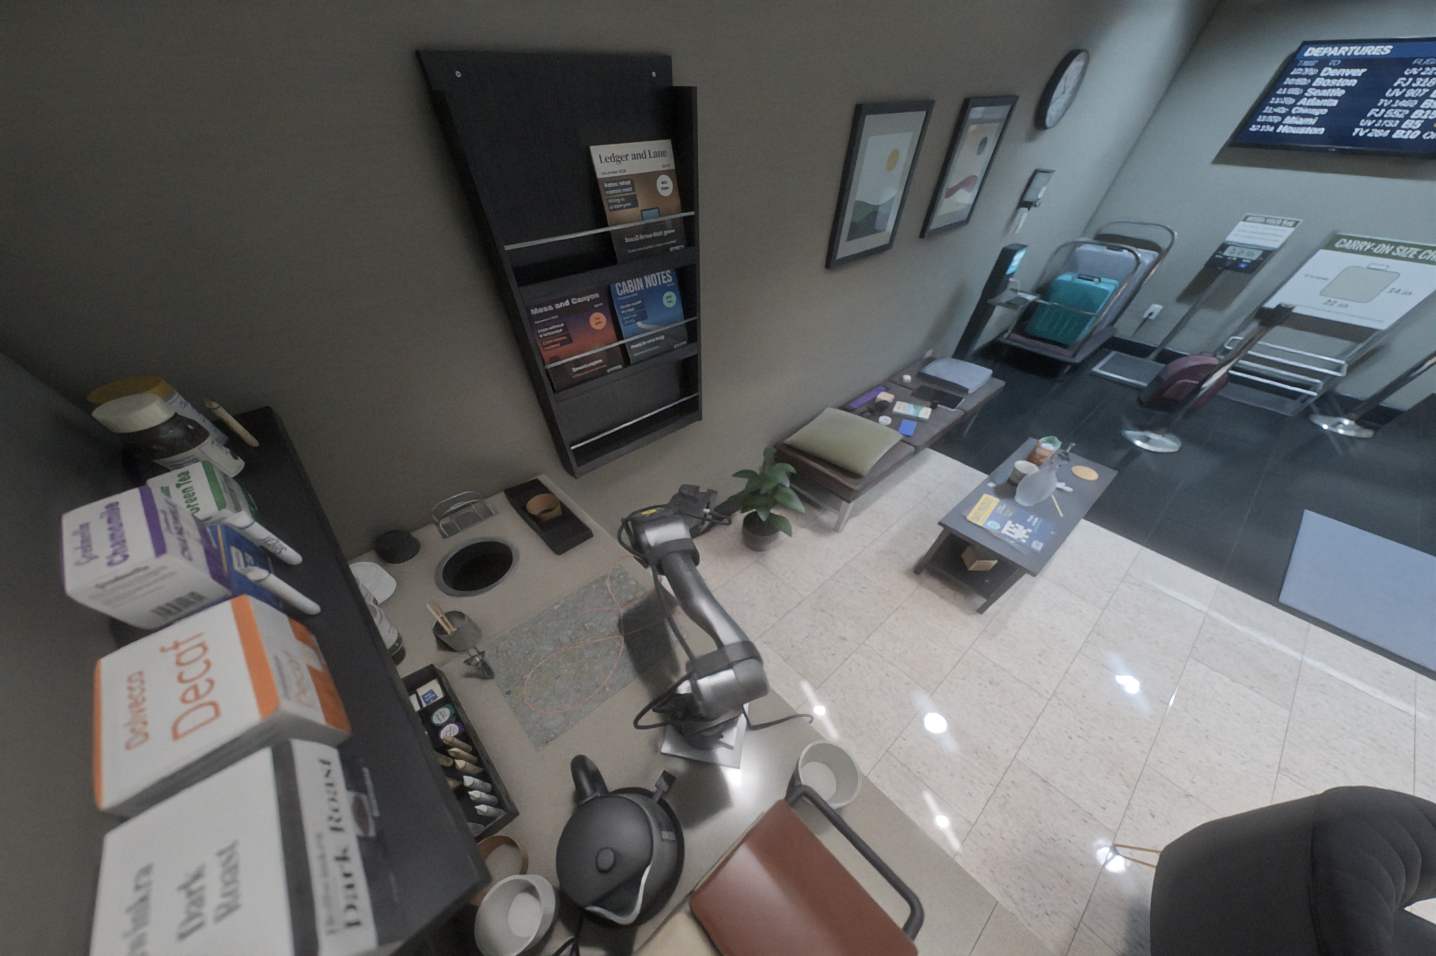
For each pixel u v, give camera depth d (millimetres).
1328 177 2702
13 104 529
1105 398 3306
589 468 1405
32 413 599
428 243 867
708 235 1279
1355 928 684
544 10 779
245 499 609
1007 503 1893
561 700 883
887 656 1838
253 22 601
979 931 644
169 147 615
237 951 247
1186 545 2269
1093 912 1274
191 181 644
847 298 1944
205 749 322
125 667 366
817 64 1184
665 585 2098
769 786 777
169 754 319
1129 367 3551
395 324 911
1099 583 2100
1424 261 2597
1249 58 2680
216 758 329
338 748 405
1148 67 2563
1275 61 2626
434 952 567
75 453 623
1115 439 2933
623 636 982
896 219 1795
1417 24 2292
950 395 2537
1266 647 1863
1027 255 3102
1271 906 807
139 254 652
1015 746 1590
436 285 917
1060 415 3141
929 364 2750
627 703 880
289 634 436
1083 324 3290
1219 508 2462
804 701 1708
